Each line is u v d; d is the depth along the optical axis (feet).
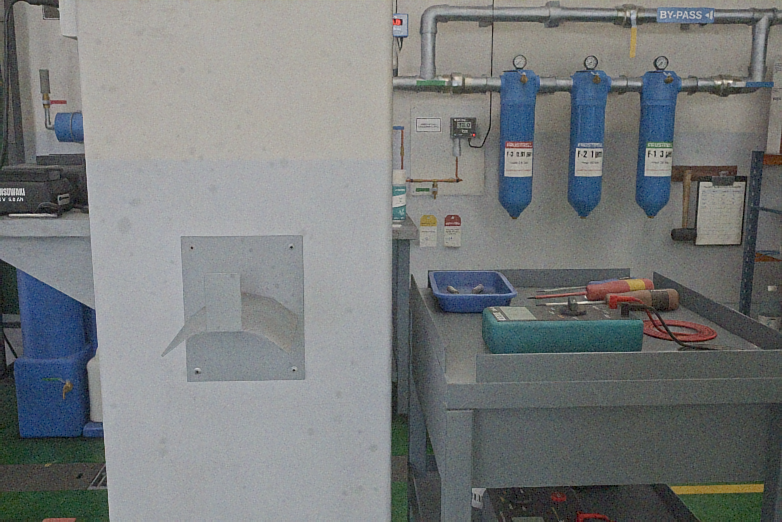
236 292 2.817
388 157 3.352
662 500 4.023
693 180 11.611
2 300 10.616
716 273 11.945
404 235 9.295
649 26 11.223
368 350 3.494
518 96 10.404
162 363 3.449
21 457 8.655
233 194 3.336
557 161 11.493
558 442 2.835
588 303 3.687
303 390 3.510
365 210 3.381
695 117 11.497
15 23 10.713
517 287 4.192
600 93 10.472
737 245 11.702
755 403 2.745
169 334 3.428
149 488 3.550
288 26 3.226
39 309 8.885
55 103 10.182
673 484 8.041
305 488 3.594
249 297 3.335
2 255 3.642
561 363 2.678
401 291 9.577
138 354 3.436
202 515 3.588
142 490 3.549
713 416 2.853
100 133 3.259
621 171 11.576
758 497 7.767
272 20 3.219
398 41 10.858
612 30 11.202
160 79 3.234
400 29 10.296
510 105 10.478
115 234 3.337
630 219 11.714
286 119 3.293
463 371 2.787
